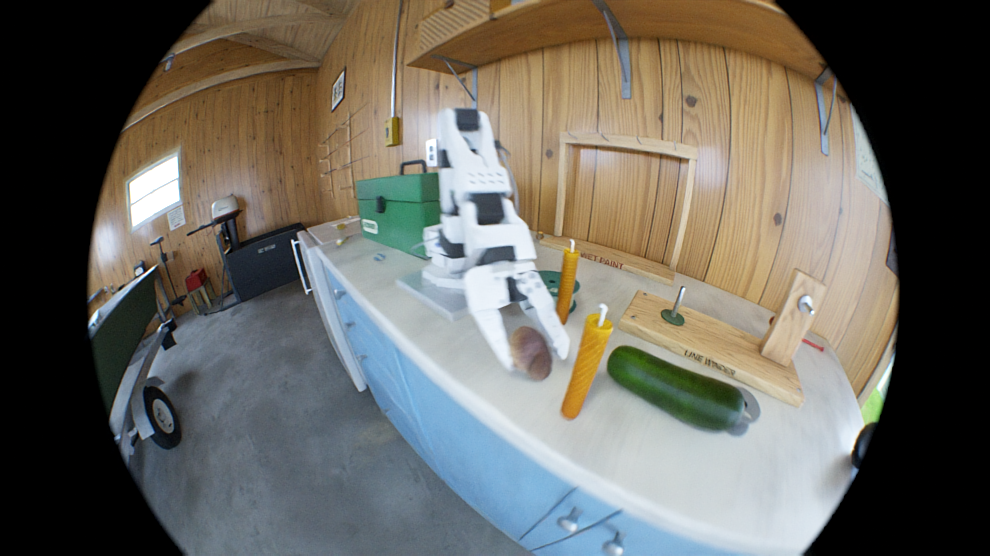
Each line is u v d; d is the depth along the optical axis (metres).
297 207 2.754
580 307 0.356
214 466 0.470
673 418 0.174
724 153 0.317
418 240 0.510
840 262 0.143
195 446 0.480
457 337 0.293
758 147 0.247
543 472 0.234
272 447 0.746
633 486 0.126
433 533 0.597
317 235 0.931
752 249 0.342
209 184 1.525
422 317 0.329
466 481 0.509
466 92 0.713
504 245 0.228
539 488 0.258
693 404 0.147
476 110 0.245
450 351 0.270
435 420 0.429
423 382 0.380
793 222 0.239
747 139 0.260
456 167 0.240
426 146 0.965
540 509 0.289
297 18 0.723
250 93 1.406
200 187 1.418
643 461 0.143
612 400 0.205
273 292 2.197
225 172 1.669
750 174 0.289
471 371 0.244
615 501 0.130
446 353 0.267
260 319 1.706
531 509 0.313
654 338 0.269
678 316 0.292
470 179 0.224
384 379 0.598
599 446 0.163
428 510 0.682
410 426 0.630
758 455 0.104
